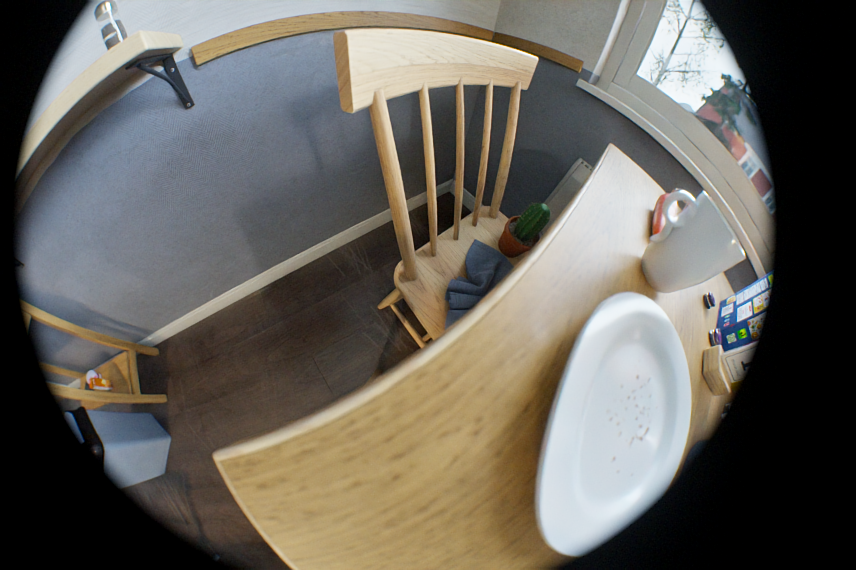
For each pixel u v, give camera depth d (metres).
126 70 0.079
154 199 0.298
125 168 0.205
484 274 0.382
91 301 0.209
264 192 0.524
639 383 0.053
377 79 0.162
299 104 0.409
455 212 0.412
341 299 0.808
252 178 0.469
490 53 0.225
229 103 0.304
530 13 0.347
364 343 0.706
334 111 0.478
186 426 0.354
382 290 0.840
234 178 0.432
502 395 0.074
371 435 0.064
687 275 0.060
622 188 0.191
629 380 0.057
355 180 0.720
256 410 0.494
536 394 0.071
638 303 0.079
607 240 0.133
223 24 0.182
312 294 0.812
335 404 0.076
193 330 0.632
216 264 0.568
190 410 0.408
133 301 0.363
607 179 0.198
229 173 0.414
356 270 0.890
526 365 0.082
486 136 0.339
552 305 0.101
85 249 0.169
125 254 0.287
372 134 0.610
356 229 0.935
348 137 0.568
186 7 0.113
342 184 0.697
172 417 0.352
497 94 0.645
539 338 0.090
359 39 0.119
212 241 0.502
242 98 0.315
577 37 0.291
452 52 0.198
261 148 0.429
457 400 0.074
